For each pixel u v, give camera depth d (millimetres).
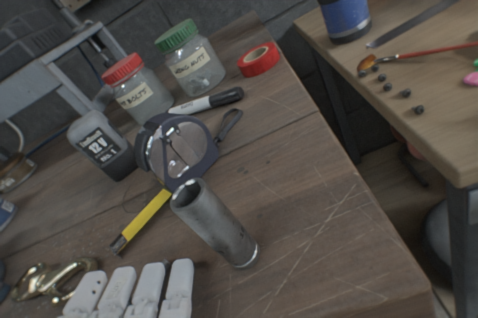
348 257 152
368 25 487
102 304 159
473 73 301
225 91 360
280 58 396
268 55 378
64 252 302
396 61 392
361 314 138
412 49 394
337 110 881
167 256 221
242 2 721
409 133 301
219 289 176
